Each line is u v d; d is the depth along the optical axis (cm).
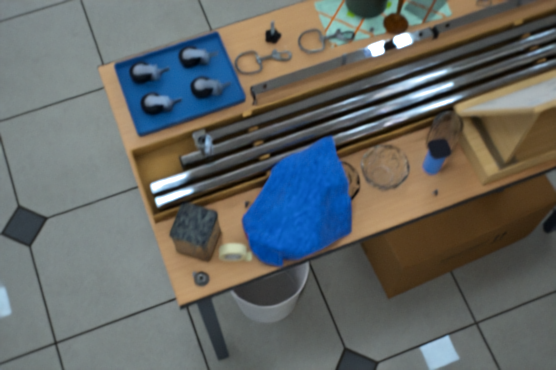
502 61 170.8
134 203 242.0
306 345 224.0
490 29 170.6
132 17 270.5
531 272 233.1
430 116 165.2
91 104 256.4
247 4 272.9
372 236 156.0
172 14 271.1
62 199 242.5
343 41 172.9
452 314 227.8
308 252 146.0
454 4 177.5
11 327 226.0
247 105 166.7
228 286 150.3
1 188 244.0
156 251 235.6
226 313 227.8
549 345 224.2
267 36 172.5
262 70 170.3
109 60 263.3
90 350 223.4
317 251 153.2
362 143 159.1
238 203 157.4
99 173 246.1
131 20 270.0
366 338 224.9
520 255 235.3
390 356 222.9
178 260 152.4
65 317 227.3
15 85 259.3
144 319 227.1
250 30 174.5
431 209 156.9
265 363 221.9
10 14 271.0
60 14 271.0
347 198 151.5
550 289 231.0
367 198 157.9
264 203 152.7
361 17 174.6
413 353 223.2
